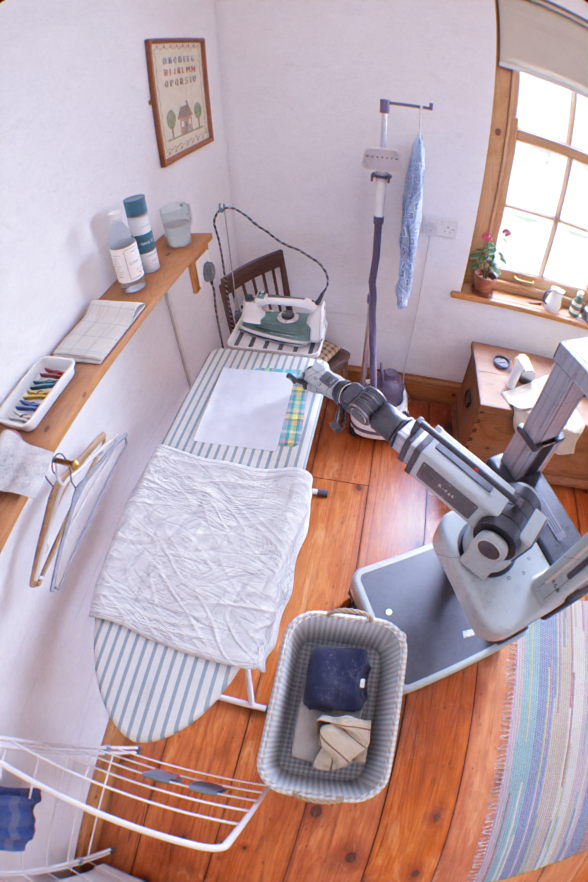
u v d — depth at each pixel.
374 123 1.251
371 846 0.975
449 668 1.201
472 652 1.227
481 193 1.436
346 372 1.951
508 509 0.791
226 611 0.785
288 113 1.281
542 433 0.899
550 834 0.831
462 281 1.707
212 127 1.232
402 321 1.962
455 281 1.718
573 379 0.744
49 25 0.362
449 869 0.842
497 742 1.198
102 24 0.505
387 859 0.925
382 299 1.894
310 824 1.057
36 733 0.775
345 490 1.962
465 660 1.212
